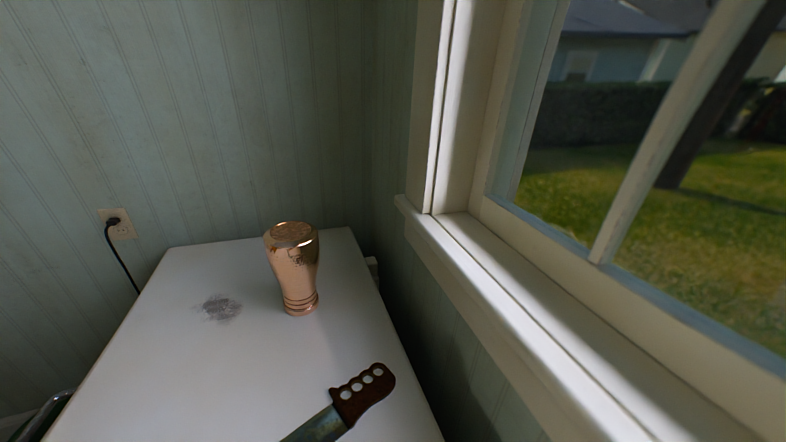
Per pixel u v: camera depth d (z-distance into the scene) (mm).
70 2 709
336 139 1031
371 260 956
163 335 660
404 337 993
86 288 1025
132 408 524
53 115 790
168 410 521
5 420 1174
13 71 737
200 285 809
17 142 798
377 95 941
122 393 547
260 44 838
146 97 821
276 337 664
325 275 866
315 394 551
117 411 521
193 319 702
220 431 493
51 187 861
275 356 620
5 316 998
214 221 1041
